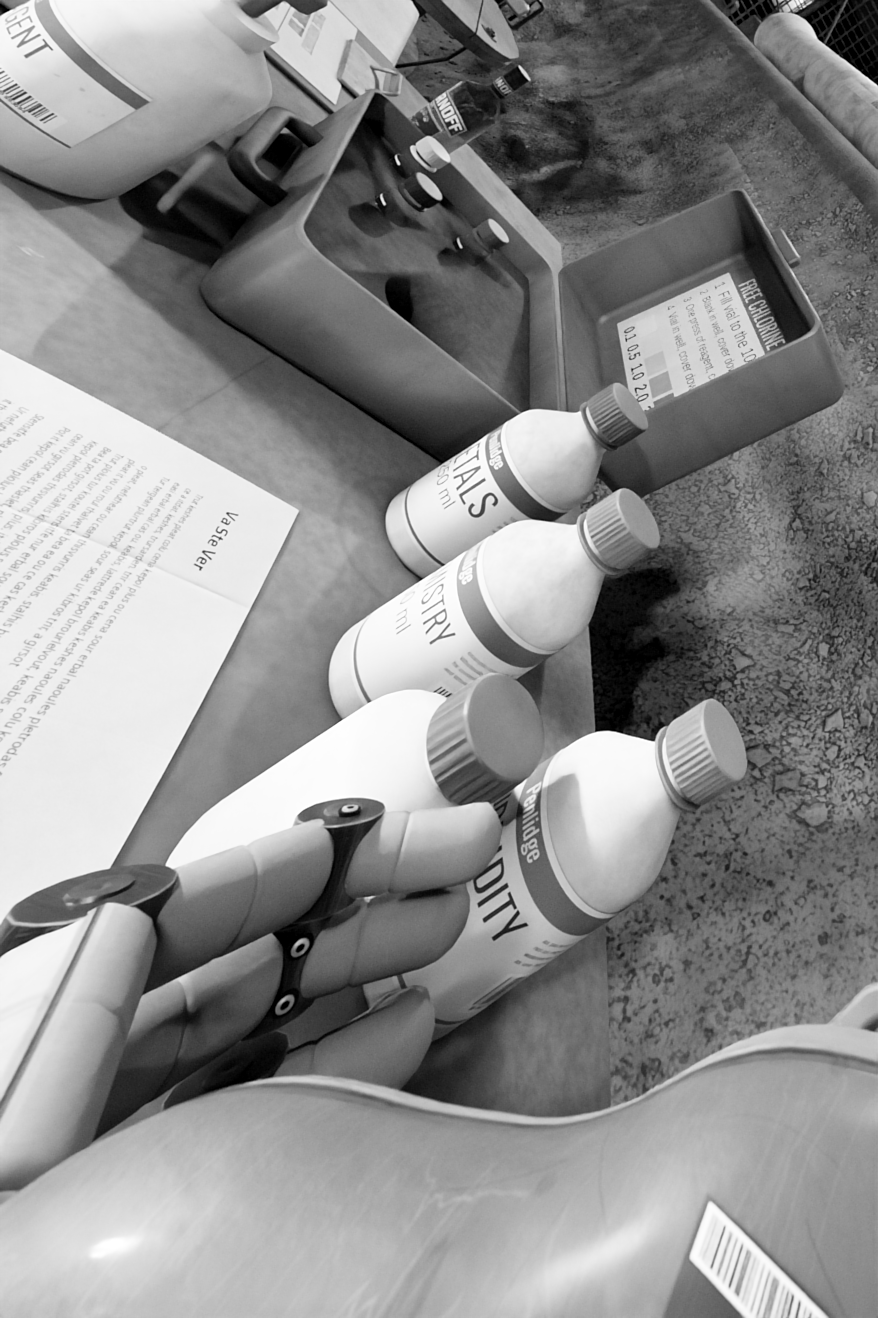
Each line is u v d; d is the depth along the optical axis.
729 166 2.346
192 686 0.274
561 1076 0.322
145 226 0.378
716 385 0.511
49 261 0.325
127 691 0.258
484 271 0.611
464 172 0.815
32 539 0.260
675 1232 0.058
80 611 0.260
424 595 0.322
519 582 0.313
